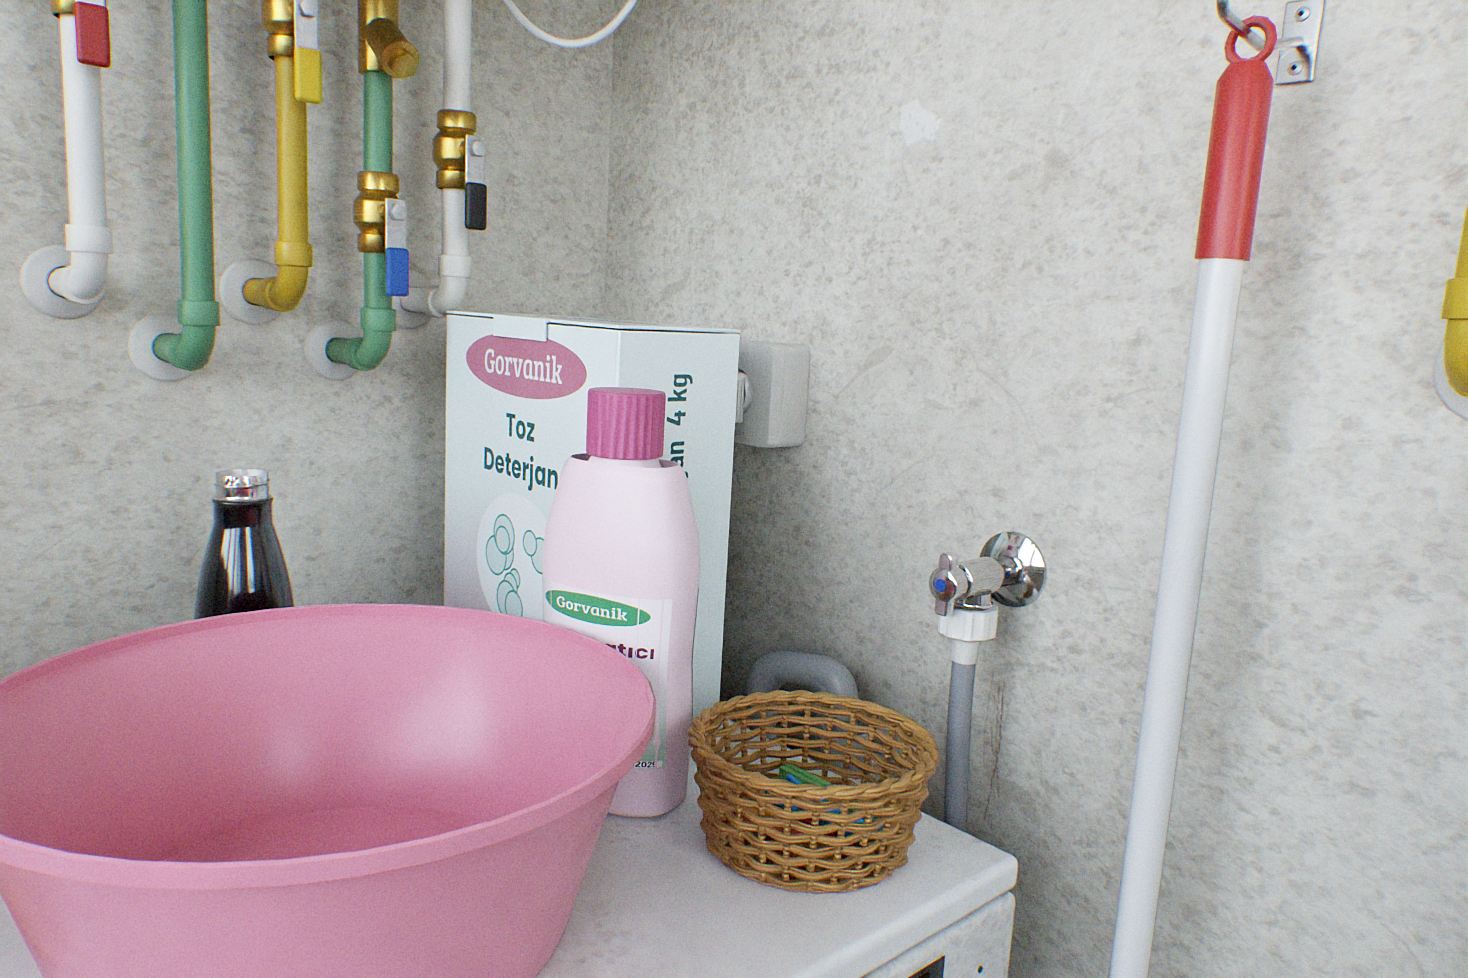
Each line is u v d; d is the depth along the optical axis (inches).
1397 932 22.68
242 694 24.66
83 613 31.35
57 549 30.63
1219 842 25.39
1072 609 27.83
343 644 25.86
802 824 22.52
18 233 28.78
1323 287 22.82
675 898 22.68
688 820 26.13
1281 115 23.18
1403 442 21.92
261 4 29.06
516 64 37.90
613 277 41.54
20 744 19.90
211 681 24.22
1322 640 23.35
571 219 40.48
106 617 31.79
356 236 35.02
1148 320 25.73
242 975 15.54
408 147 35.72
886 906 22.83
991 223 28.77
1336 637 23.14
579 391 28.97
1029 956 29.61
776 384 33.24
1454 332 19.13
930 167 30.11
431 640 26.17
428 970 16.82
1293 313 23.30
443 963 16.96
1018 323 28.39
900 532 31.89
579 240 40.87
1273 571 24.01
